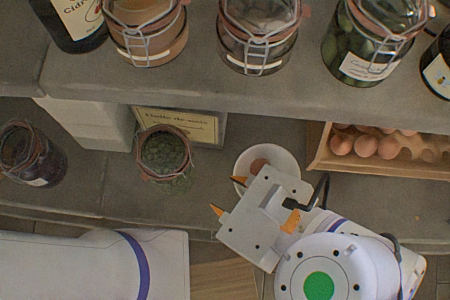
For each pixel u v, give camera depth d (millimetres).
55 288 459
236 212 587
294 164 769
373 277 317
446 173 768
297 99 481
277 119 869
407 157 828
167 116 691
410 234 800
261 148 781
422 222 807
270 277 1634
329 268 334
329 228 491
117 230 650
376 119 495
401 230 802
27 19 512
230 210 812
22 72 488
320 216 511
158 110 670
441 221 808
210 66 492
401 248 455
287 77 489
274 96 481
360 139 745
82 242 554
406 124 499
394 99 484
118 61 493
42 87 491
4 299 393
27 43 501
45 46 505
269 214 450
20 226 1673
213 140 784
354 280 319
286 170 800
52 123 860
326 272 335
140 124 756
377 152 772
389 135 783
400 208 816
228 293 901
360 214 812
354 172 822
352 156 769
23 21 512
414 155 772
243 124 865
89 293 513
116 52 497
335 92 484
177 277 671
